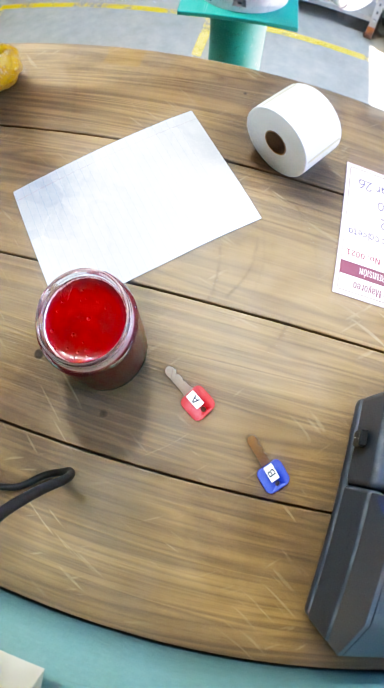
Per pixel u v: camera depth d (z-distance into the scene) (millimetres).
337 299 396
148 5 1630
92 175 424
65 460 365
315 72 1533
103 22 1603
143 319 392
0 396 376
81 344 302
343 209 416
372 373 382
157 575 344
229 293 397
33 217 414
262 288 398
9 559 345
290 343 387
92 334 304
